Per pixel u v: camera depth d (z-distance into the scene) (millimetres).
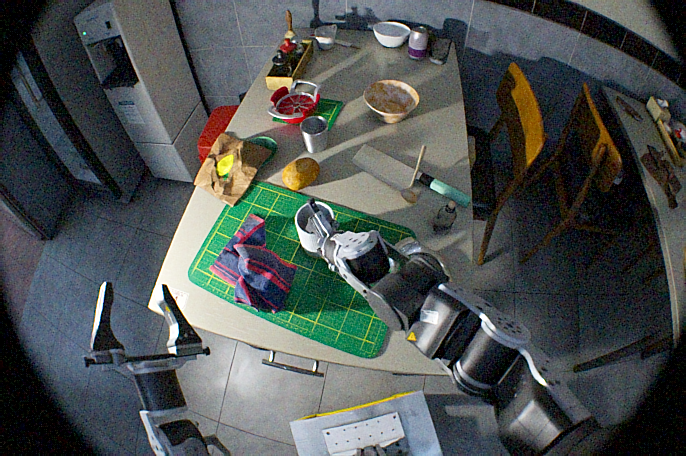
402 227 733
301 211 642
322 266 684
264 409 1102
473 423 1037
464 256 690
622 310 1224
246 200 780
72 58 987
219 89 1647
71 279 1376
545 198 1656
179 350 323
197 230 737
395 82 938
